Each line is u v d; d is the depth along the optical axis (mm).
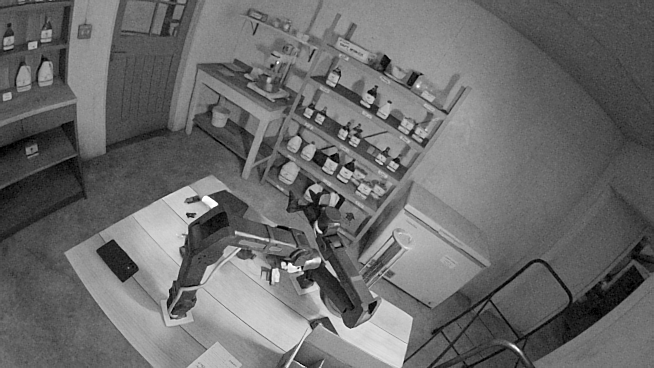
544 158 1909
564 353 1100
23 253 907
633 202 1136
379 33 2099
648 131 946
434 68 2045
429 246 2072
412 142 1961
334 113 2581
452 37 1870
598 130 1560
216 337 662
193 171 2382
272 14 2380
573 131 1693
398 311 1067
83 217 1400
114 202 1655
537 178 2001
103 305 535
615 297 4473
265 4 2356
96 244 652
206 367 574
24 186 1102
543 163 1928
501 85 1859
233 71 2545
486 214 2343
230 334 692
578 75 1399
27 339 616
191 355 581
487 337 2342
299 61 2495
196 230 482
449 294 2172
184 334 618
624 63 727
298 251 621
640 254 3609
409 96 1833
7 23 493
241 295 818
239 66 2755
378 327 955
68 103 1007
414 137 2032
